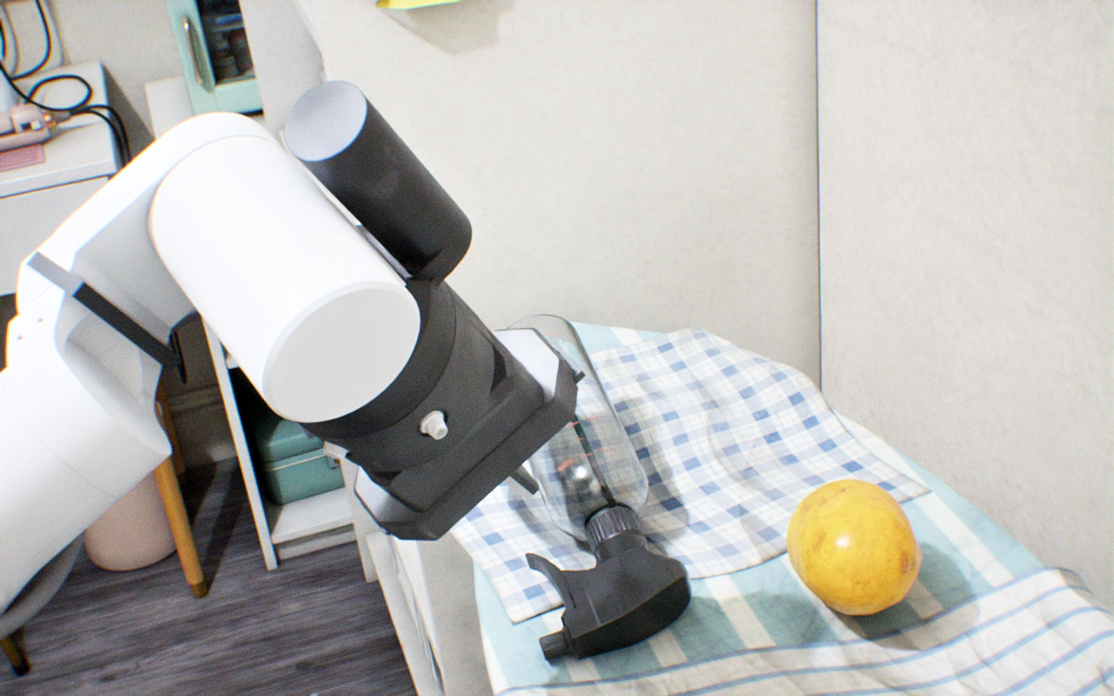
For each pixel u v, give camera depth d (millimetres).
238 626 2274
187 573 2317
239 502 2557
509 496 996
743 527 940
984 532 911
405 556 1683
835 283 1254
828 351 1304
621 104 1149
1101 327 888
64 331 556
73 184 1919
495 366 679
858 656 830
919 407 1155
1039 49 880
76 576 2428
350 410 562
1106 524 936
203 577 2333
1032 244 940
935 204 1050
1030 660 813
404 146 569
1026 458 1014
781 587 889
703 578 904
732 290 1262
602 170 1172
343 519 2382
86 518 563
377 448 634
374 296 528
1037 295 949
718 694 817
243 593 2342
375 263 538
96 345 590
